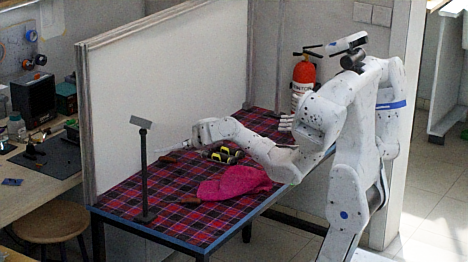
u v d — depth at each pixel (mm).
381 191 2885
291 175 2706
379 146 2845
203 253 2617
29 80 3291
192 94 3277
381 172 2864
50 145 3194
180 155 3215
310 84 3699
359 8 3514
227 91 3511
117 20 4022
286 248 3917
